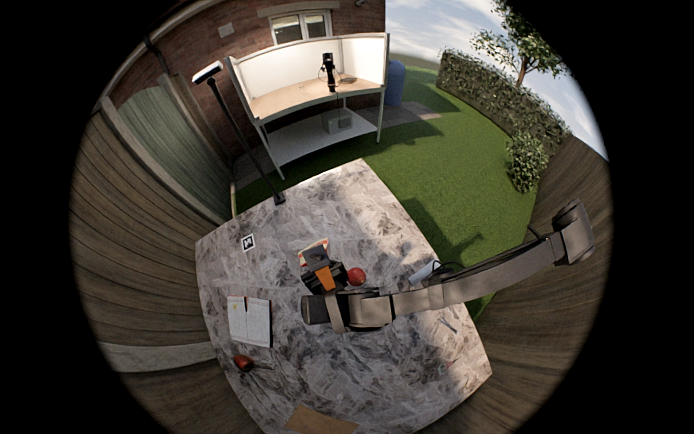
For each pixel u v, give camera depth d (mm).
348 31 1138
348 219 685
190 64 562
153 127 409
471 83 2519
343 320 244
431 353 396
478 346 354
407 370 377
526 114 1419
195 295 566
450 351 381
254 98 1438
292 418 266
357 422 260
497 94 1956
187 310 449
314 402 326
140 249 290
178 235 619
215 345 425
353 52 1207
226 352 416
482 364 297
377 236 641
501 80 1420
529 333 261
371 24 1056
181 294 465
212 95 1147
